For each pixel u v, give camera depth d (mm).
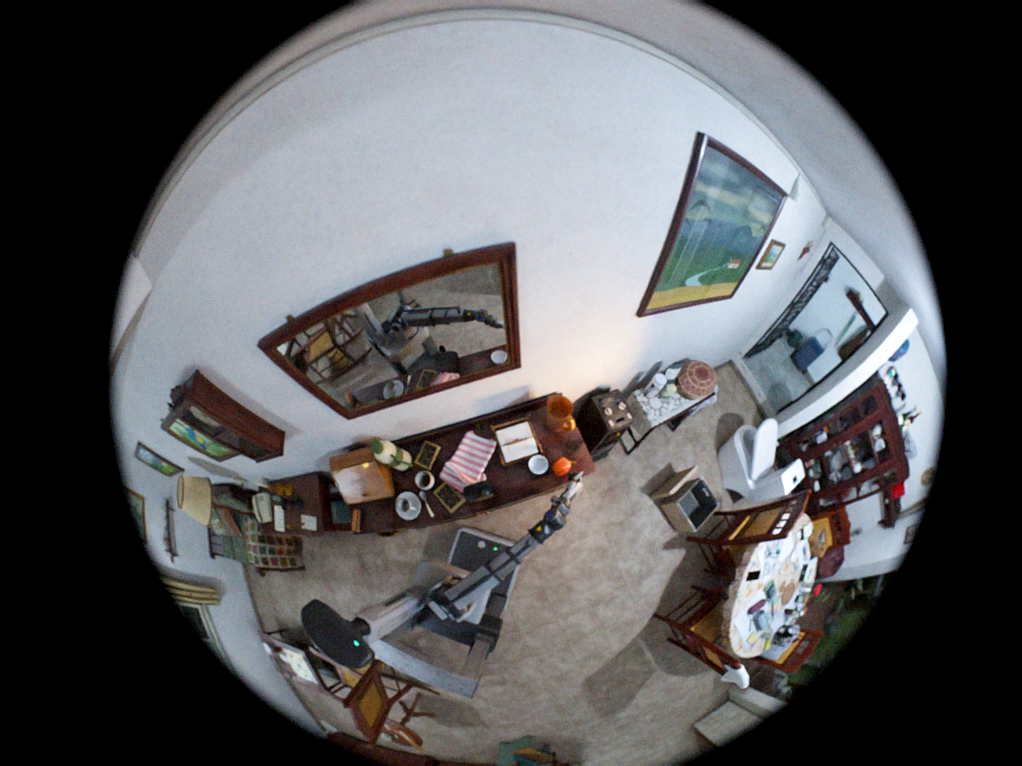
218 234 124
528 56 136
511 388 1059
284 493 975
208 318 213
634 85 189
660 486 1753
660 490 1658
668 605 1160
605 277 677
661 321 1011
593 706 584
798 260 898
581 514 1676
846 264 950
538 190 399
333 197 252
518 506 1721
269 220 200
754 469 1328
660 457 1890
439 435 1143
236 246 179
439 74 139
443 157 285
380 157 237
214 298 201
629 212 492
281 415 616
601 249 580
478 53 117
